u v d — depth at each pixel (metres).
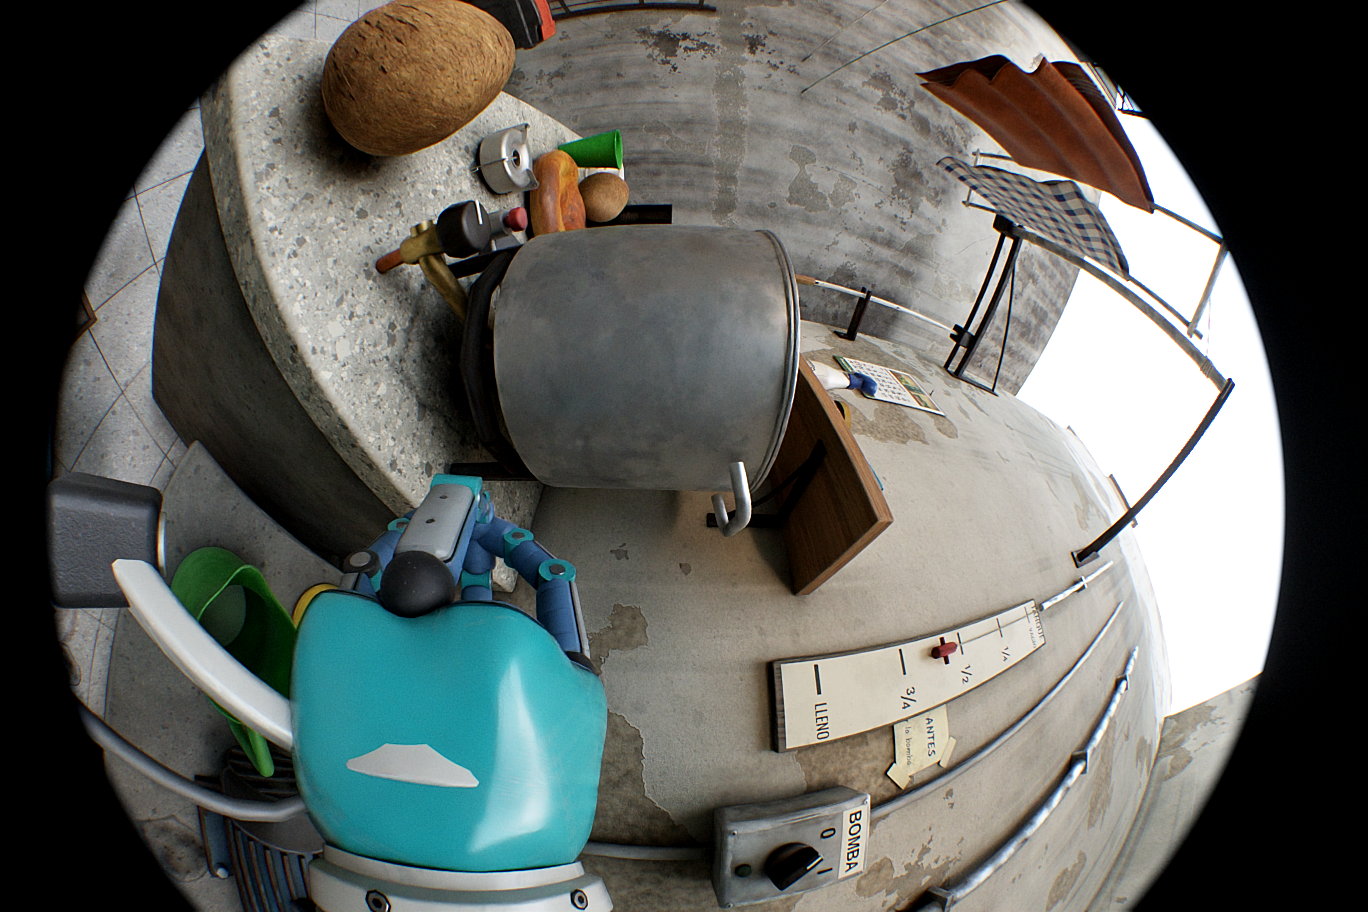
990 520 0.440
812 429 0.328
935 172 0.595
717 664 0.318
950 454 0.563
